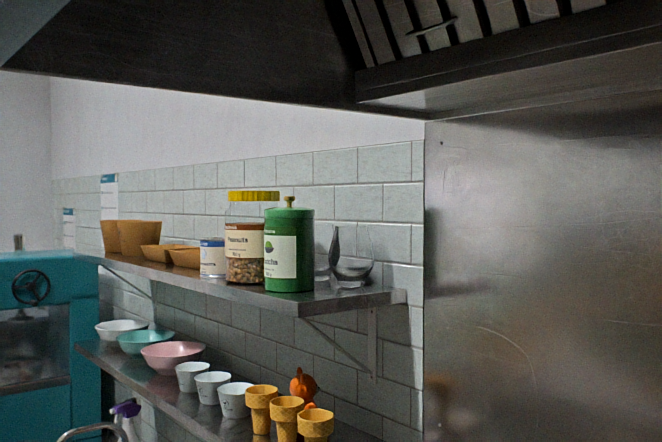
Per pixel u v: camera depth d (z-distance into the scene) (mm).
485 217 962
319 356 1318
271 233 1062
